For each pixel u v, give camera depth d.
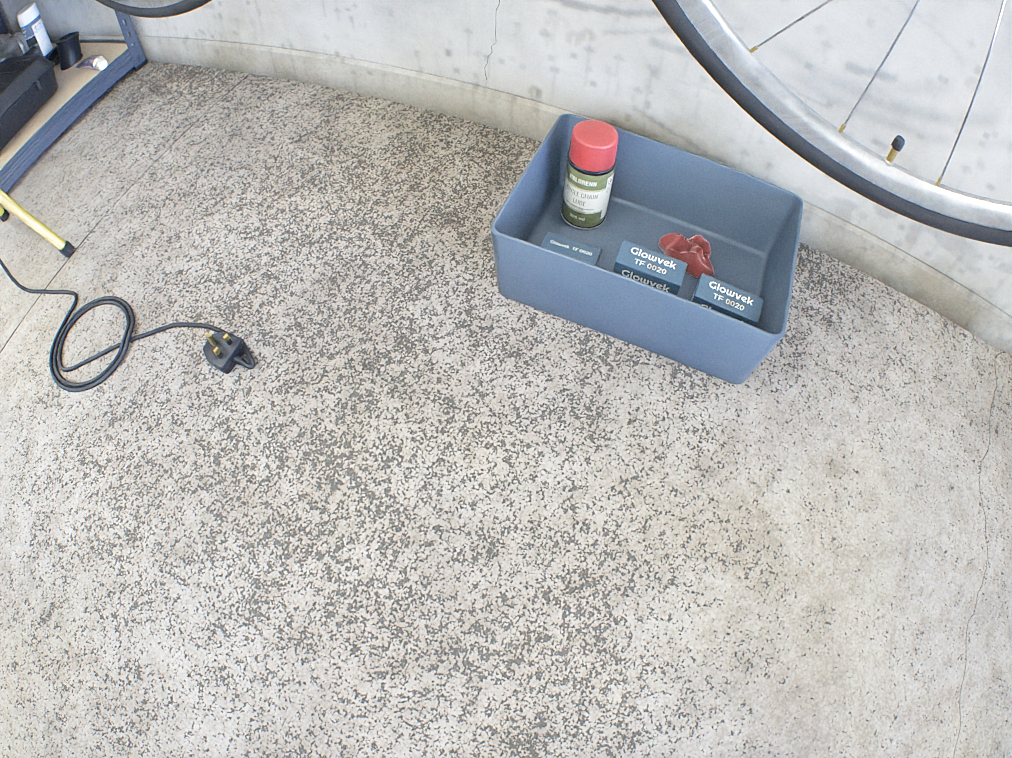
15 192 0.969
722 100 0.759
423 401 0.746
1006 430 0.730
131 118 1.051
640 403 0.748
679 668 0.599
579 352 0.780
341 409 0.739
